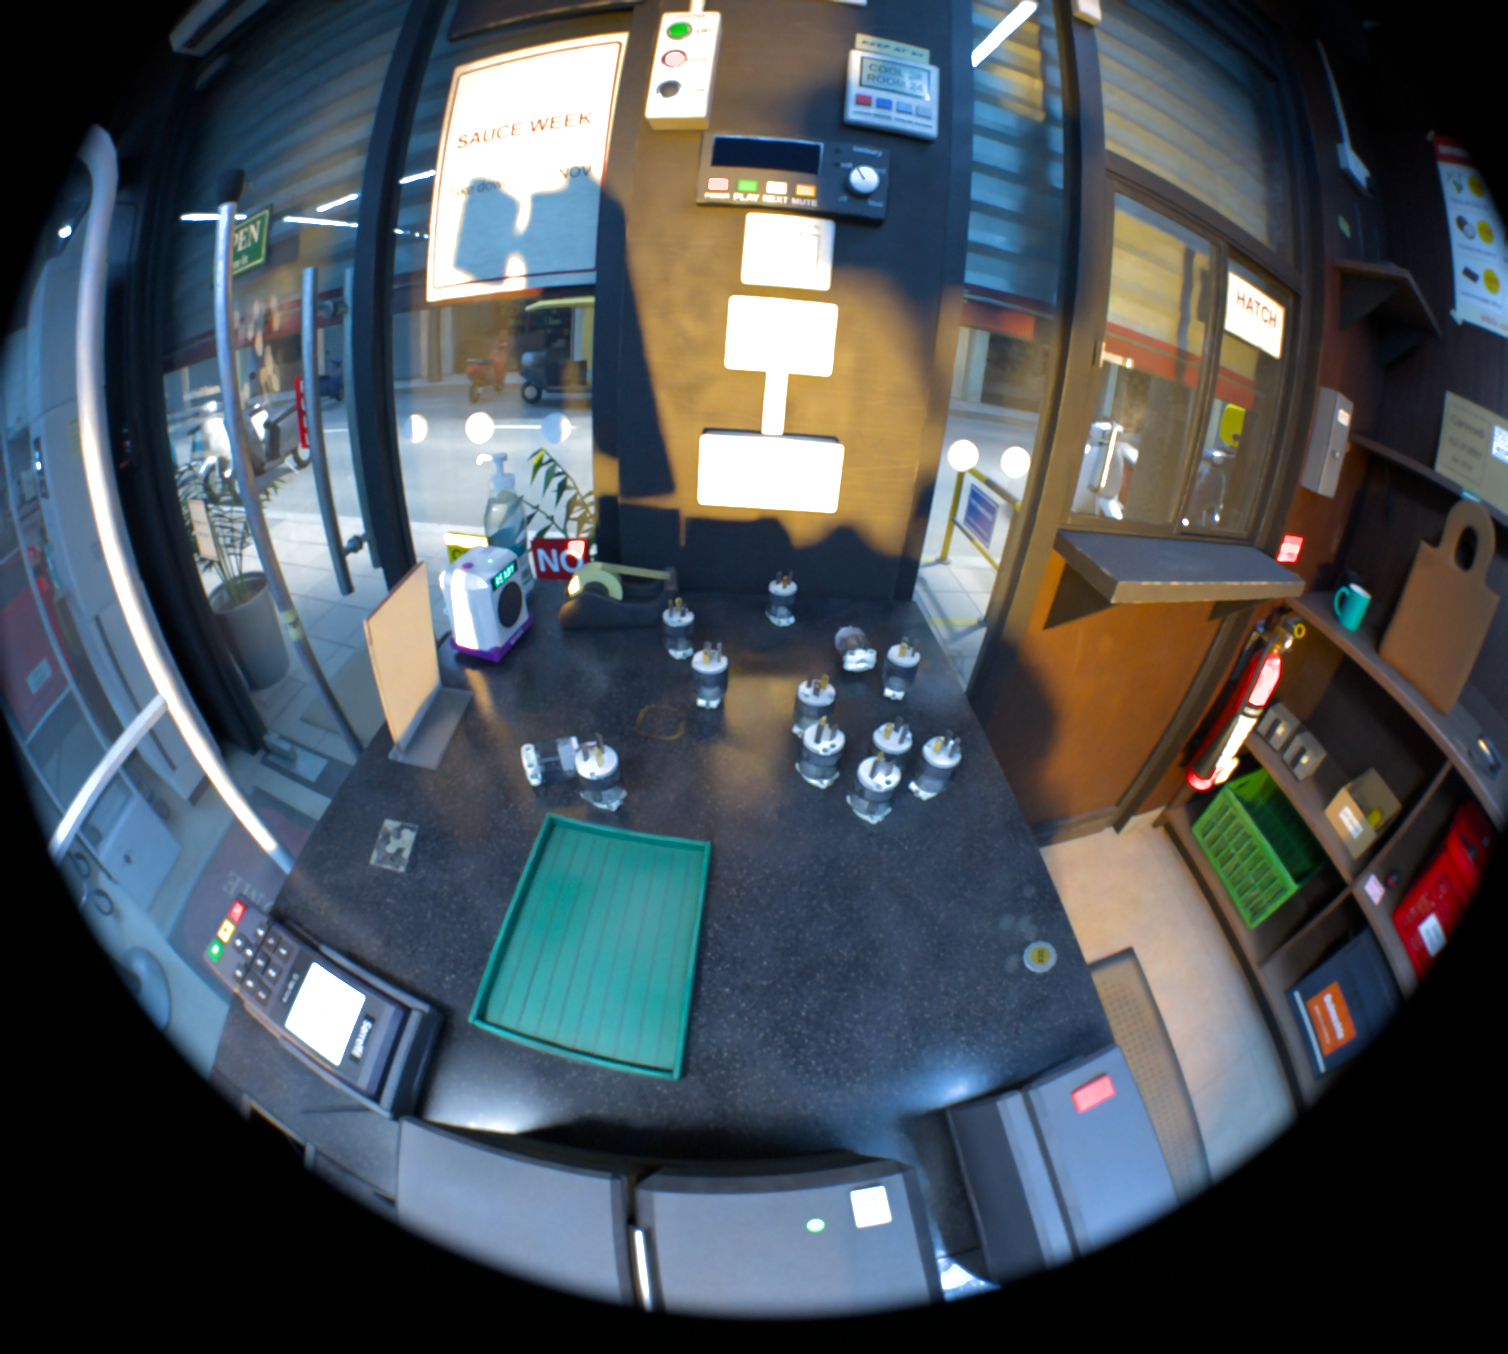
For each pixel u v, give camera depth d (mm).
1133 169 529
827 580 735
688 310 586
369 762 334
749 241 529
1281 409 713
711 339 601
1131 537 777
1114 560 670
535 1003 189
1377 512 672
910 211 542
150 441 579
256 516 321
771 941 266
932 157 511
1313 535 763
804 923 281
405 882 242
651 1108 138
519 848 305
